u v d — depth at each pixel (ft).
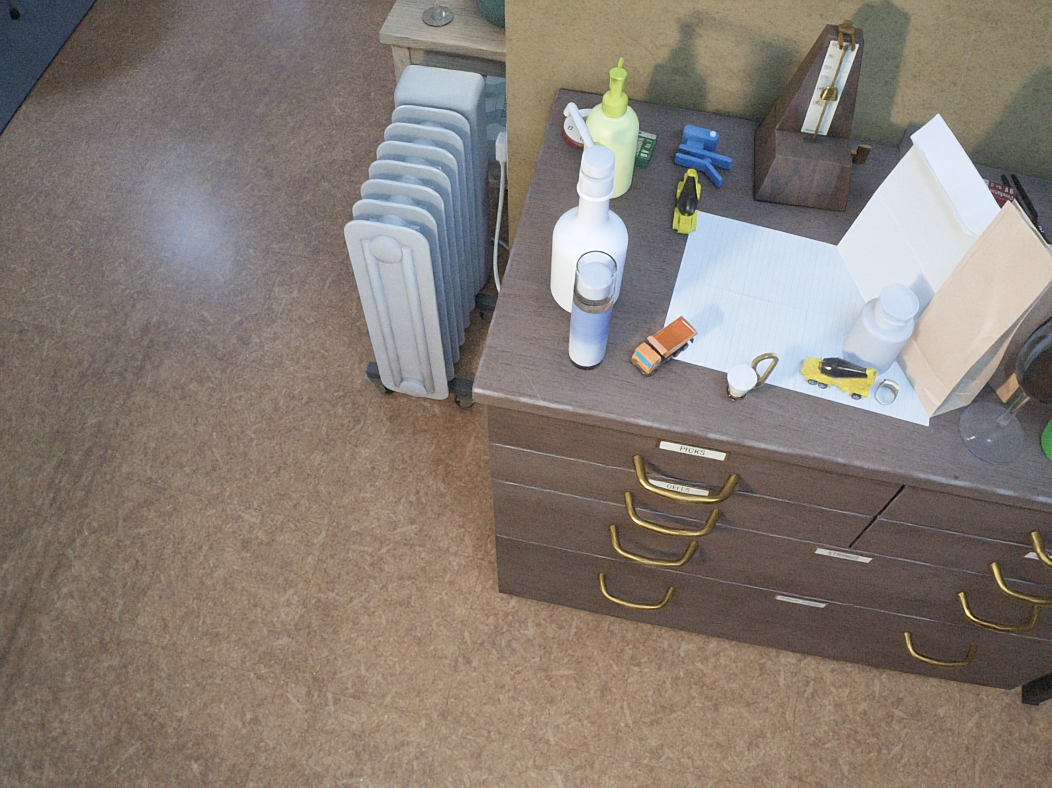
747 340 3.232
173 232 6.950
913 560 3.633
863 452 3.013
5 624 5.415
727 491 3.268
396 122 4.957
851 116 3.303
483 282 6.252
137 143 7.442
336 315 6.547
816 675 5.262
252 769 5.015
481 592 5.539
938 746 5.033
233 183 7.192
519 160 4.345
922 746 5.037
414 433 6.076
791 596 4.258
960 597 3.787
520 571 4.790
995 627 3.713
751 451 3.074
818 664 5.294
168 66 7.921
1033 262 2.451
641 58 3.662
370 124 7.495
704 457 3.242
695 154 3.603
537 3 3.537
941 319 2.864
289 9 8.281
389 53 7.938
